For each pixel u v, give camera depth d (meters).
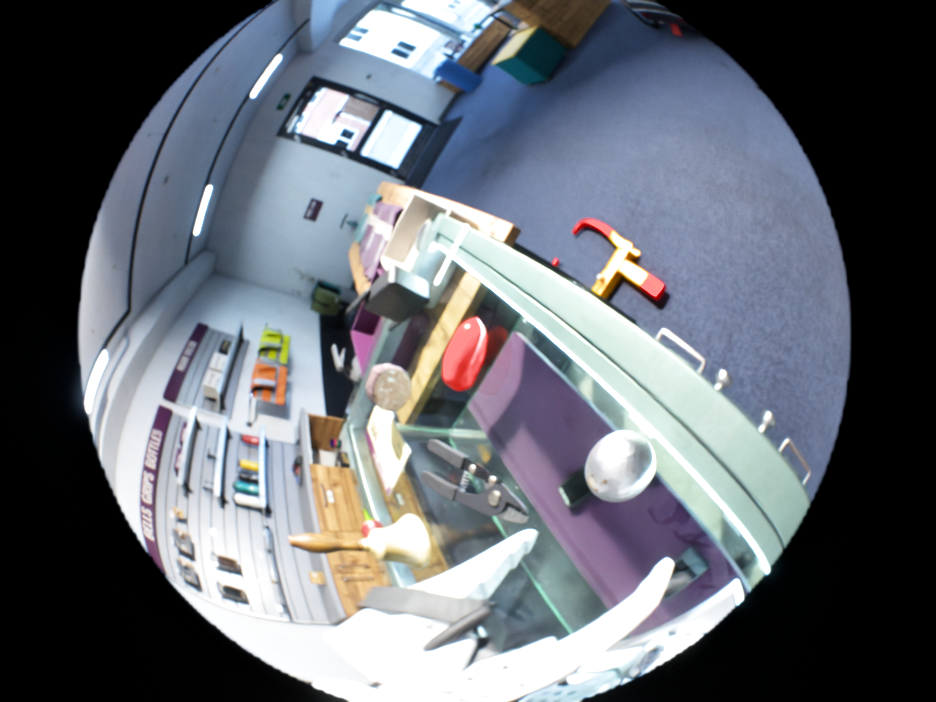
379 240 1.351
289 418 2.450
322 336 3.994
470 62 3.307
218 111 1.554
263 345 2.587
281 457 1.996
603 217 1.364
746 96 0.494
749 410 0.646
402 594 0.069
